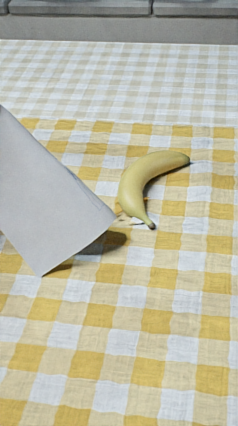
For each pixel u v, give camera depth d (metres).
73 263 0.697
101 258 0.701
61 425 0.530
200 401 0.541
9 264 0.701
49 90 1.060
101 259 0.700
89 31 2.162
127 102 1.010
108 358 0.586
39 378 0.571
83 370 0.576
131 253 0.706
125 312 0.632
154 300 0.644
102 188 0.813
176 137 0.910
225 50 1.161
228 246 0.707
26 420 0.535
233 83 1.047
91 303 0.645
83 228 0.664
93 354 0.590
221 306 0.632
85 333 0.612
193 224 0.742
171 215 0.759
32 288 0.667
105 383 0.563
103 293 0.656
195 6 2.008
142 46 1.197
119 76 1.092
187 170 0.838
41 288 0.667
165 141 0.902
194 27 2.088
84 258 0.703
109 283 0.668
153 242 0.720
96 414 0.537
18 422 0.534
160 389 0.554
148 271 0.680
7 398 0.555
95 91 1.049
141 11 2.048
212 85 1.045
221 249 0.704
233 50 1.159
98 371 0.574
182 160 0.829
